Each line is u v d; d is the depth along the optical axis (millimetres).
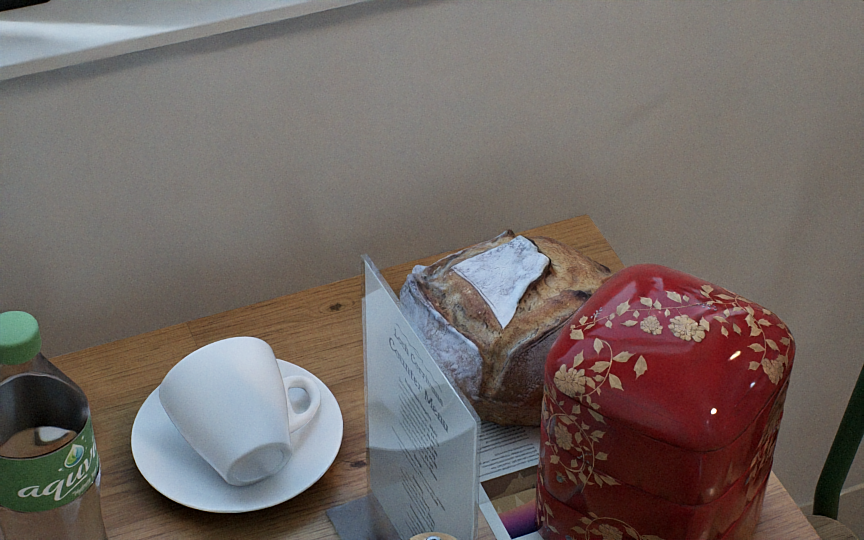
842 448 1565
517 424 1274
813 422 1925
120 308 1433
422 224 1503
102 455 1257
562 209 1558
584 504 1142
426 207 1492
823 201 1690
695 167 1590
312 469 1227
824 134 1629
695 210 1627
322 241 1471
